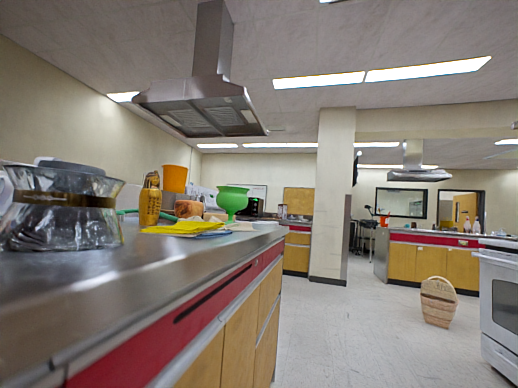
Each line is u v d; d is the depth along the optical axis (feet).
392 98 10.094
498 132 10.312
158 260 0.728
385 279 11.487
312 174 19.452
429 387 4.432
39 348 0.409
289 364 4.708
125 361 0.689
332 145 11.159
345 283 10.598
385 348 5.606
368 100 10.400
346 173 10.904
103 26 7.315
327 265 10.875
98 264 0.626
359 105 10.908
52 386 0.502
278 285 3.898
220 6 5.995
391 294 9.946
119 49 8.283
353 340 5.852
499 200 20.256
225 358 1.546
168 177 4.513
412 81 8.829
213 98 5.222
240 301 1.884
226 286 1.481
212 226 1.603
